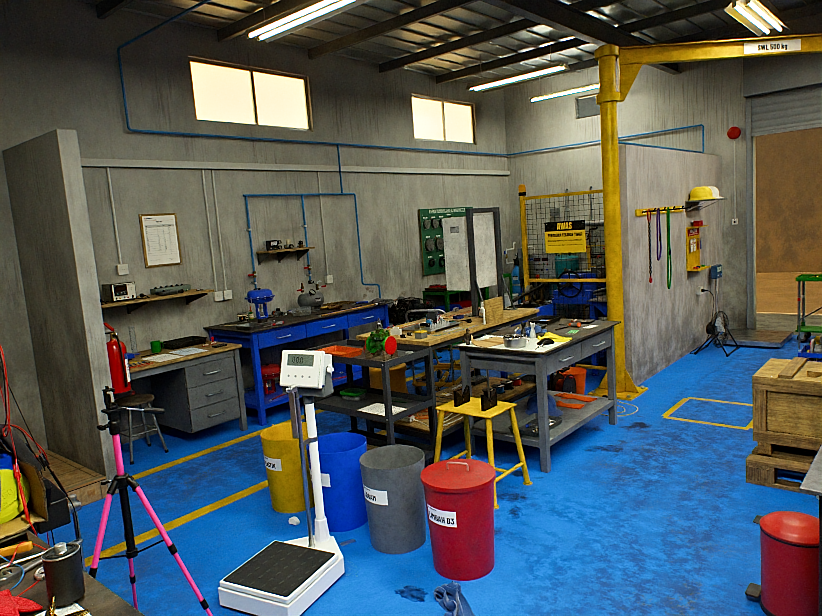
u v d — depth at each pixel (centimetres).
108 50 509.7
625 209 555.8
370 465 336.2
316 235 680.8
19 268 465.1
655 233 607.6
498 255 535.3
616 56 527.7
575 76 876.6
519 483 389.1
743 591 265.4
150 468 464.5
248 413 589.7
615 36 644.1
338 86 699.5
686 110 789.2
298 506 371.7
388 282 769.9
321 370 299.0
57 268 419.0
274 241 617.6
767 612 248.2
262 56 622.2
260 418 546.4
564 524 333.6
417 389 606.1
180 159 559.2
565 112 893.8
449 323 474.5
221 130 589.6
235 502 393.2
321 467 338.9
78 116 493.5
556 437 409.7
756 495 350.1
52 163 399.3
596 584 278.0
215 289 587.4
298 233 662.0
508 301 925.6
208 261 582.7
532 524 336.2
